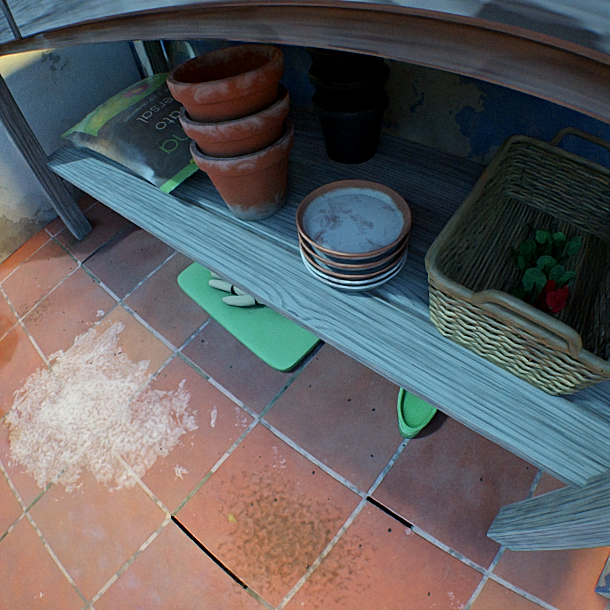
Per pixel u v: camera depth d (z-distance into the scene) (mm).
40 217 1148
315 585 509
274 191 565
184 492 622
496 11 74
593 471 319
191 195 678
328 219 492
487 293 303
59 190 958
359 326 469
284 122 537
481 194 454
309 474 624
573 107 93
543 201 538
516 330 330
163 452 672
